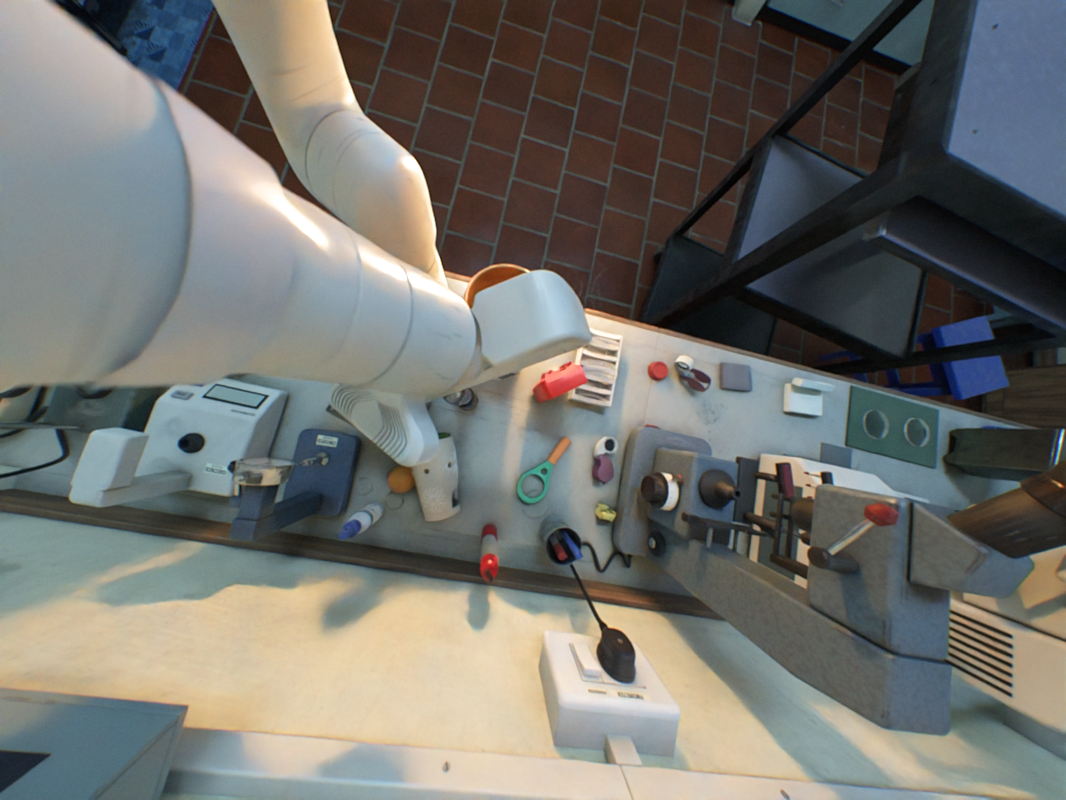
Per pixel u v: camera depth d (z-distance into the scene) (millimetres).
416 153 1418
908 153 459
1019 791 308
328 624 333
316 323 92
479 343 199
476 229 1422
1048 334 646
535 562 538
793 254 646
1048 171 449
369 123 246
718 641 462
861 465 649
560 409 572
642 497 533
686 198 1594
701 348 624
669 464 494
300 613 341
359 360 114
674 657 402
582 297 1460
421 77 1459
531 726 267
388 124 1414
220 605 328
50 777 130
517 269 453
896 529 226
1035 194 440
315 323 91
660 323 1126
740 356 635
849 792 254
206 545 429
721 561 368
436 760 213
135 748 145
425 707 264
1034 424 1466
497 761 221
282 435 503
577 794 211
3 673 223
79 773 133
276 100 208
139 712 159
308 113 226
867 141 1804
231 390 462
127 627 280
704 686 361
